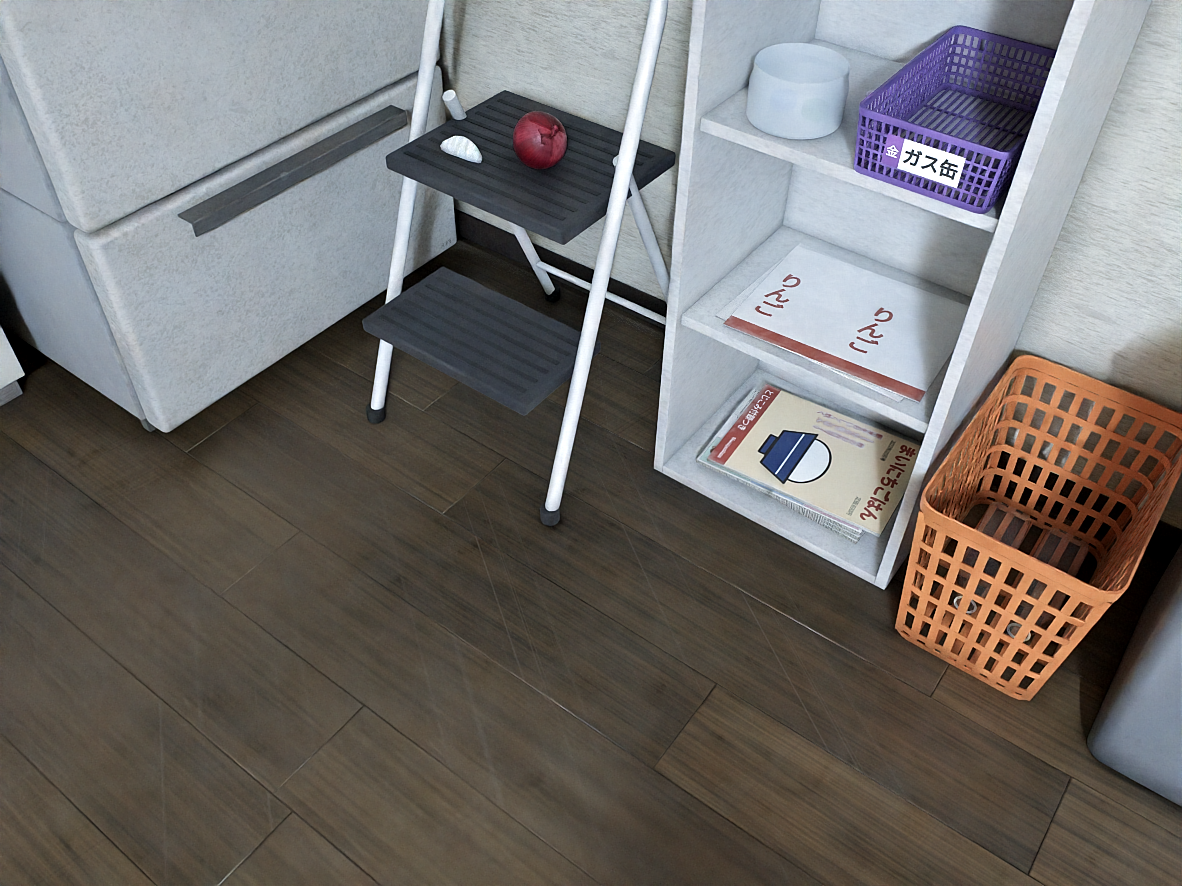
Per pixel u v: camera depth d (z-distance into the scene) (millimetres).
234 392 1740
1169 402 1367
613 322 1891
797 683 1344
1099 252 1310
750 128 1182
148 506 1553
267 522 1532
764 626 1408
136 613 1411
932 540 1395
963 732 1296
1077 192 1284
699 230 1335
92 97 1254
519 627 1402
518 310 1536
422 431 1677
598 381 1772
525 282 1978
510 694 1327
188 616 1409
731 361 1651
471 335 1489
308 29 1472
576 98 1696
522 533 1523
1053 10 1170
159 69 1310
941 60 1217
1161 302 1298
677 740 1283
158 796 1222
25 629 1390
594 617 1416
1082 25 888
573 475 1610
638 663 1363
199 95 1374
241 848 1178
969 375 1221
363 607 1423
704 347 1529
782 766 1259
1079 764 1266
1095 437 1465
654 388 1760
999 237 1046
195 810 1210
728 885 1154
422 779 1241
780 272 1473
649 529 1531
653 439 1670
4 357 1609
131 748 1266
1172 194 1217
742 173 1367
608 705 1318
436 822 1203
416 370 1787
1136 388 1384
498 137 1445
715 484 1576
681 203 1277
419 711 1308
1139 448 1385
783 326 1382
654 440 1668
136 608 1417
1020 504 1542
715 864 1171
